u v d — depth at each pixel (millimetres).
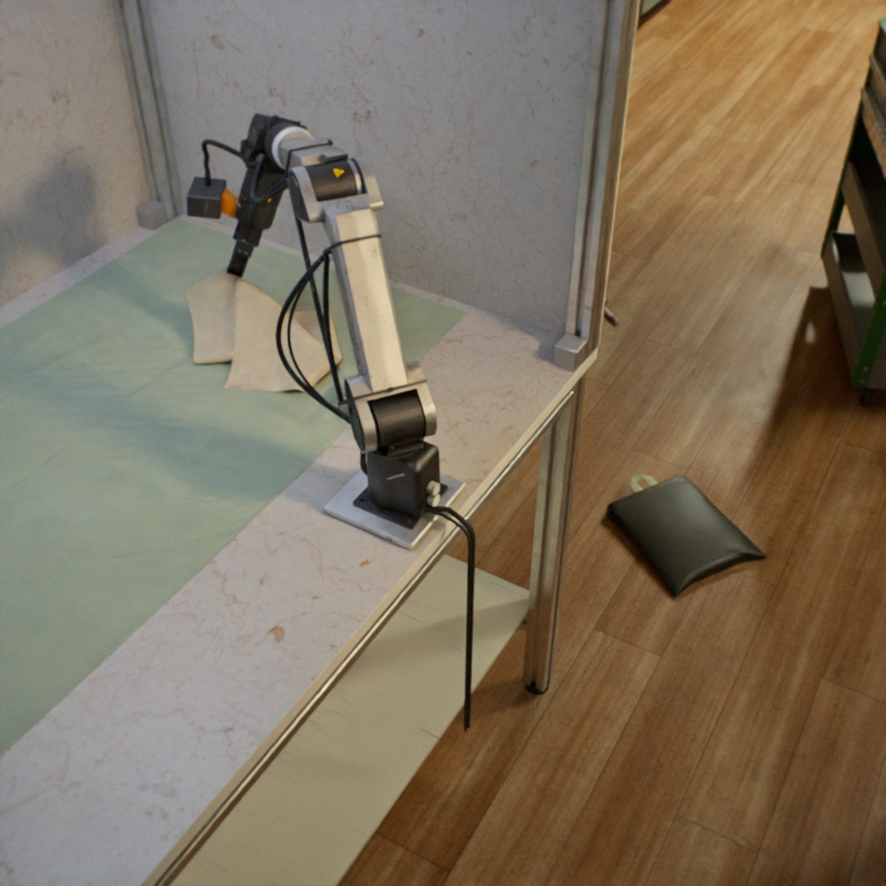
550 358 1607
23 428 1474
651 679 2166
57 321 1679
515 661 2200
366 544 1306
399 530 1310
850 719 2093
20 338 1643
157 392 1539
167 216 1923
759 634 2257
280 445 1448
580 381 1652
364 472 1330
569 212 1523
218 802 1052
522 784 1981
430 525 1320
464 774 1997
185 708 1121
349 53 1566
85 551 1295
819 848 1885
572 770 2004
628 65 1346
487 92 1482
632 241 3536
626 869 1854
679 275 3372
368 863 1861
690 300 3260
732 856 1873
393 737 1782
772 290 3305
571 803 1951
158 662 1167
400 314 1697
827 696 2135
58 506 1355
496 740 2054
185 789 1048
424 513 1326
